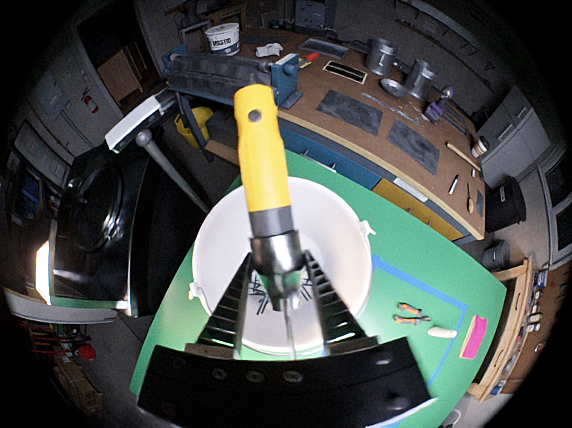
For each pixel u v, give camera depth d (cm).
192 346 8.5
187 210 99.0
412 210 75.3
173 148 170.1
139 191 55.3
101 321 91.9
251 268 16.6
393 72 85.9
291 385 5.3
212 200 152.1
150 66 249.9
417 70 65.5
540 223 53.2
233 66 59.4
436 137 68.2
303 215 49.5
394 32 193.6
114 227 51.3
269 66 54.8
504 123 96.3
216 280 38.3
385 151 62.9
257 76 58.7
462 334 46.4
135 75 185.3
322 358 6.4
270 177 15.9
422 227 63.2
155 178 67.3
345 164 77.6
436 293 54.5
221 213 36.5
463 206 56.8
